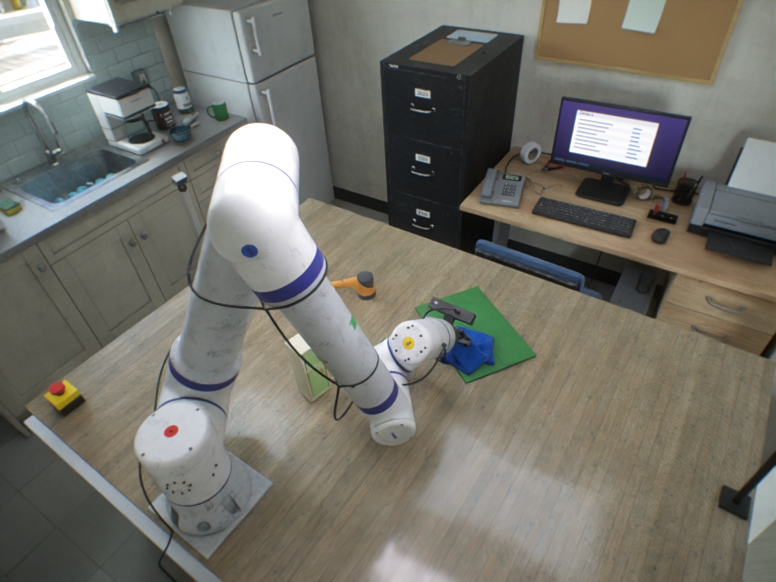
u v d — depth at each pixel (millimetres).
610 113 2197
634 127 2175
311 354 1325
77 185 2662
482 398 1415
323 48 3144
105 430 1395
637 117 2147
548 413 1369
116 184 2394
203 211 2906
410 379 1476
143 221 2591
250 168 756
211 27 2705
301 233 766
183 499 1077
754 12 1950
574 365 1484
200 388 1104
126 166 2654
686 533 1122
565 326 1600
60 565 1997
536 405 1390
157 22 2866
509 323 1610
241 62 2746
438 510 1189
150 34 2857
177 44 2929
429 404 1409
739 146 2254
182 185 1604
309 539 1154
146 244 2652
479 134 2392
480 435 1330
